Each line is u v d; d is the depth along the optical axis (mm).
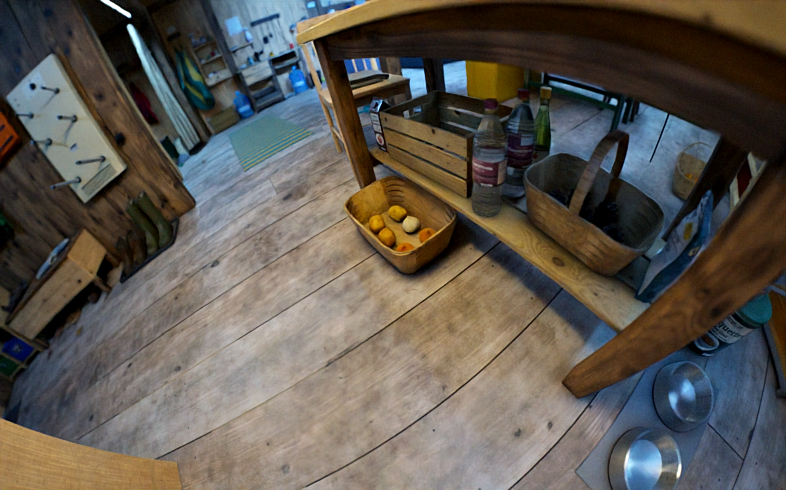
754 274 103
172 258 1298
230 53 3047
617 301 425
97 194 1157
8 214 677
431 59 924
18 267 832
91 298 1167
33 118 593
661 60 127
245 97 3472
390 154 987
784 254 70
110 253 1390
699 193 348
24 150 644
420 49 405
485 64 1661
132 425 599
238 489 467
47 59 502
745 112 78
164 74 2638
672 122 1307
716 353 381
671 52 114
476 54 318
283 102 3627
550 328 640
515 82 1792
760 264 95
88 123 878
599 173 538
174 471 478
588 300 449
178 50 2561
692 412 324
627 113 1294
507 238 612
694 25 82
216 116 3255
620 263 406
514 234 616
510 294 747
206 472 498
